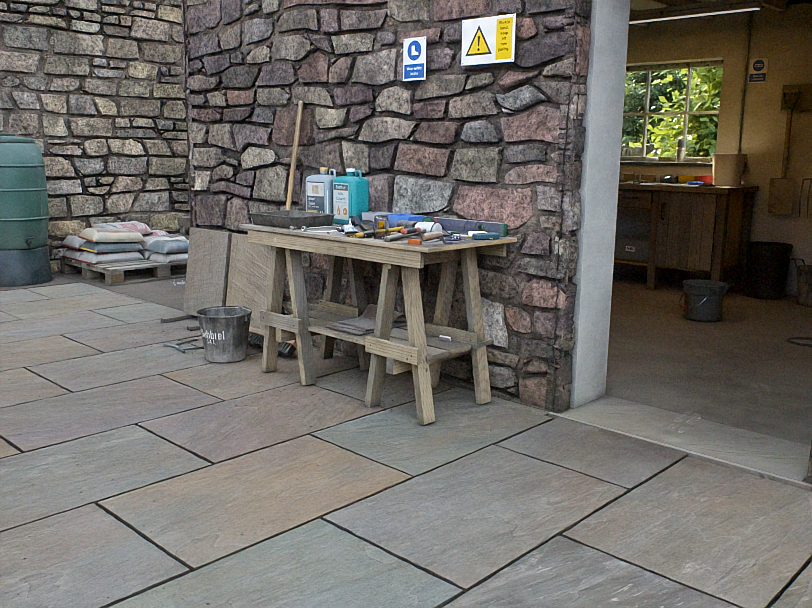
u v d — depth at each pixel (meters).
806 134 6.344
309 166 4.576
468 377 3.911
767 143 6.560
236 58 4.875
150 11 7.677
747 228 6.681
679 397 3.804
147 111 7.774
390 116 4.078
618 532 2.448
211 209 5.309
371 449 3.106
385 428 3.339
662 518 2.547
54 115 7.155
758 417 3.529
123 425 3.335
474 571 2.211
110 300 6.047
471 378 3.893
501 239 3.473
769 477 2.901
